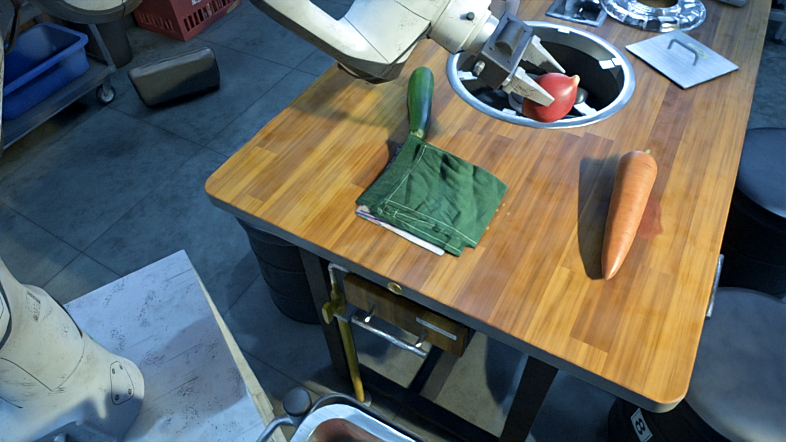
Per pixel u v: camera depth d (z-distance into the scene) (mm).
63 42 2256
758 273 1318
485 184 859
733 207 1272
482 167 911
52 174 2034
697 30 1163
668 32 1151
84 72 2232
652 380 650
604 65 1092
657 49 1110
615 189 812
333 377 1434
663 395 637
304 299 1438
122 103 2316
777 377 917
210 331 789
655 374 655
